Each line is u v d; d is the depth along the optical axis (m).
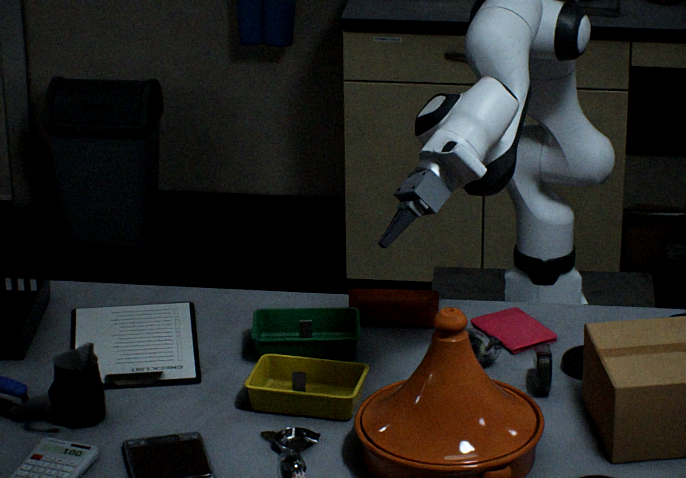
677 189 5.731
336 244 5.746
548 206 3.643
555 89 3.495
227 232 5.837
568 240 3.669
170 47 5.761
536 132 3.603
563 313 3.520
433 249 5.218
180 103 5.831
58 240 5.799
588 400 3.170
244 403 3.227
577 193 5.096
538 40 3.342
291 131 5.821
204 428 3.151
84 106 5.596
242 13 5.535
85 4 5.740
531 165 3.595
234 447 3.094
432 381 2.960
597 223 5.123
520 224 3.669
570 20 3.323
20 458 3.066
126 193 5.668
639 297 3.821
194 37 5.738
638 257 5.526
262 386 3.261
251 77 5.766
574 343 3.410
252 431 3.141
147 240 5.764
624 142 5.020
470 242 5.195
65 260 5.666
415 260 5.239
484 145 2.983
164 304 3.567
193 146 5.884
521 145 3.597
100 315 3.528
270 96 5.783
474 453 2.922
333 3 5.637
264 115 5.811
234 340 3.440
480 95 2.995
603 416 3.062
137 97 5.587
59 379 3.103
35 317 3.460
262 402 3.185
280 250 5.712
